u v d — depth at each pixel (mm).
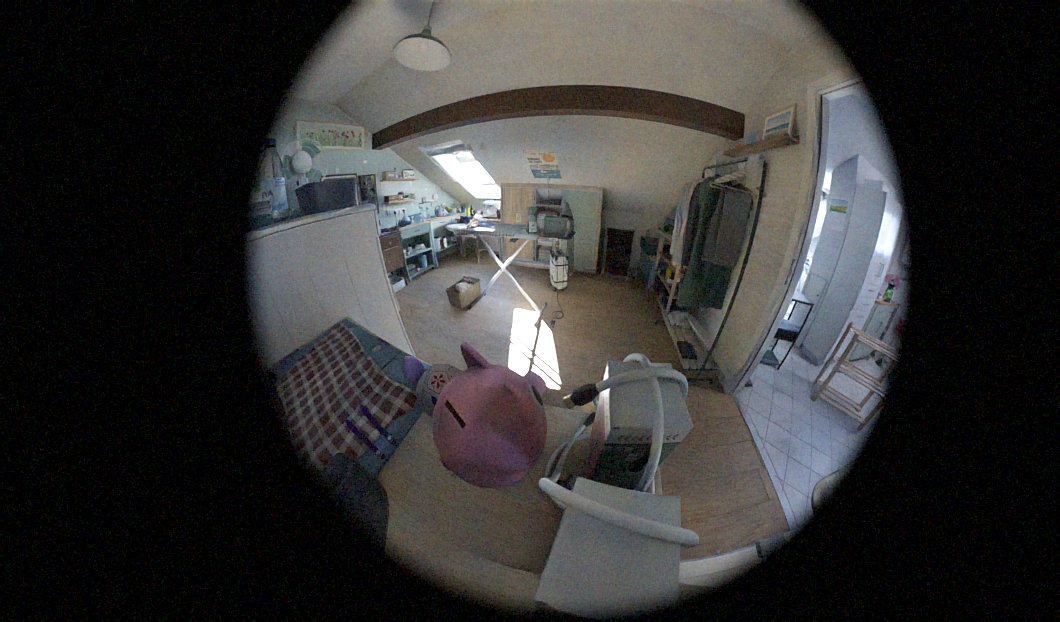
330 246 327
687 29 666
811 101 461
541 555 97
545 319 1973
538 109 1326
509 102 1326
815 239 2315
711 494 545
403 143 1824
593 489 72
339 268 362
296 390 125
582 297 2457
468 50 904
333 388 179
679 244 1512
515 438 143
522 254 3244
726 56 726
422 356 1261
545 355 1513
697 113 1153
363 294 452
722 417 952
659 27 707
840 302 975
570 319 2009
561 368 1402
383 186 1928
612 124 1578
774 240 893
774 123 767
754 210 1086
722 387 1181
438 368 239
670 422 108
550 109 1319
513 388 163
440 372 233
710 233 1149
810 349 1251
